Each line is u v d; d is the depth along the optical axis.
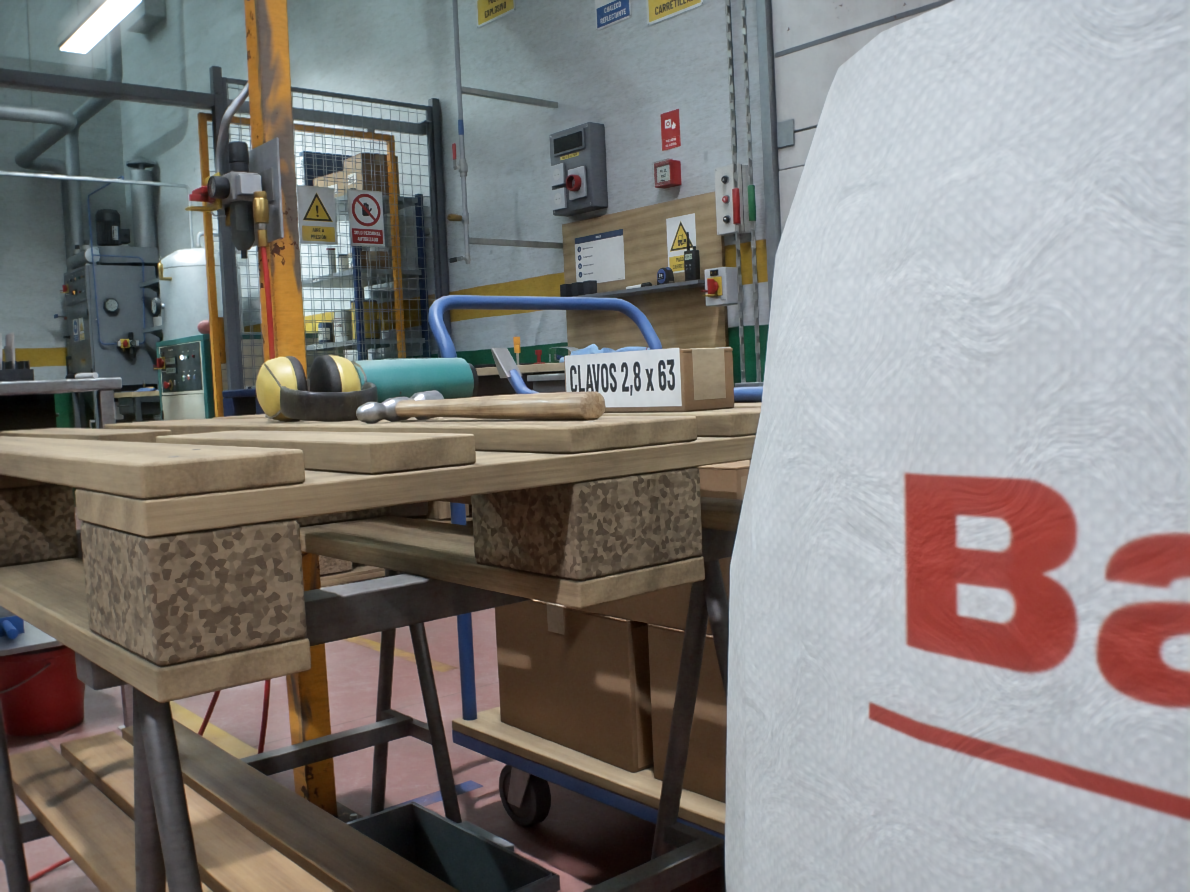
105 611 0.697
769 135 3.588
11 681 2.637
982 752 0.345
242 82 4.546
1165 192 0.300
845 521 0.401
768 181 3.608
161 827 0.830
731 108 3.661
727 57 3.778
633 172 4.225
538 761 1.828
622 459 0.864
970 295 0.349
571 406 0.929
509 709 1.977
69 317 8.170
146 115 8.299
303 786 2.044
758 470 0.475
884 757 0.383
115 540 0.666
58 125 7.092
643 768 1.722
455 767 2.344
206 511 0.641
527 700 1.929
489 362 5.059
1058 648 0.324
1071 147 0.325
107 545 0.681
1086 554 0.319
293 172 1.988
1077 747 0.317
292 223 1.989
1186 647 0.292
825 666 0.415
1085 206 0.319
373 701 2.869
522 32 4.679
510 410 0.988
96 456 0.714
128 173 8.711
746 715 0.481
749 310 3.834
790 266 0.464
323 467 0.773
